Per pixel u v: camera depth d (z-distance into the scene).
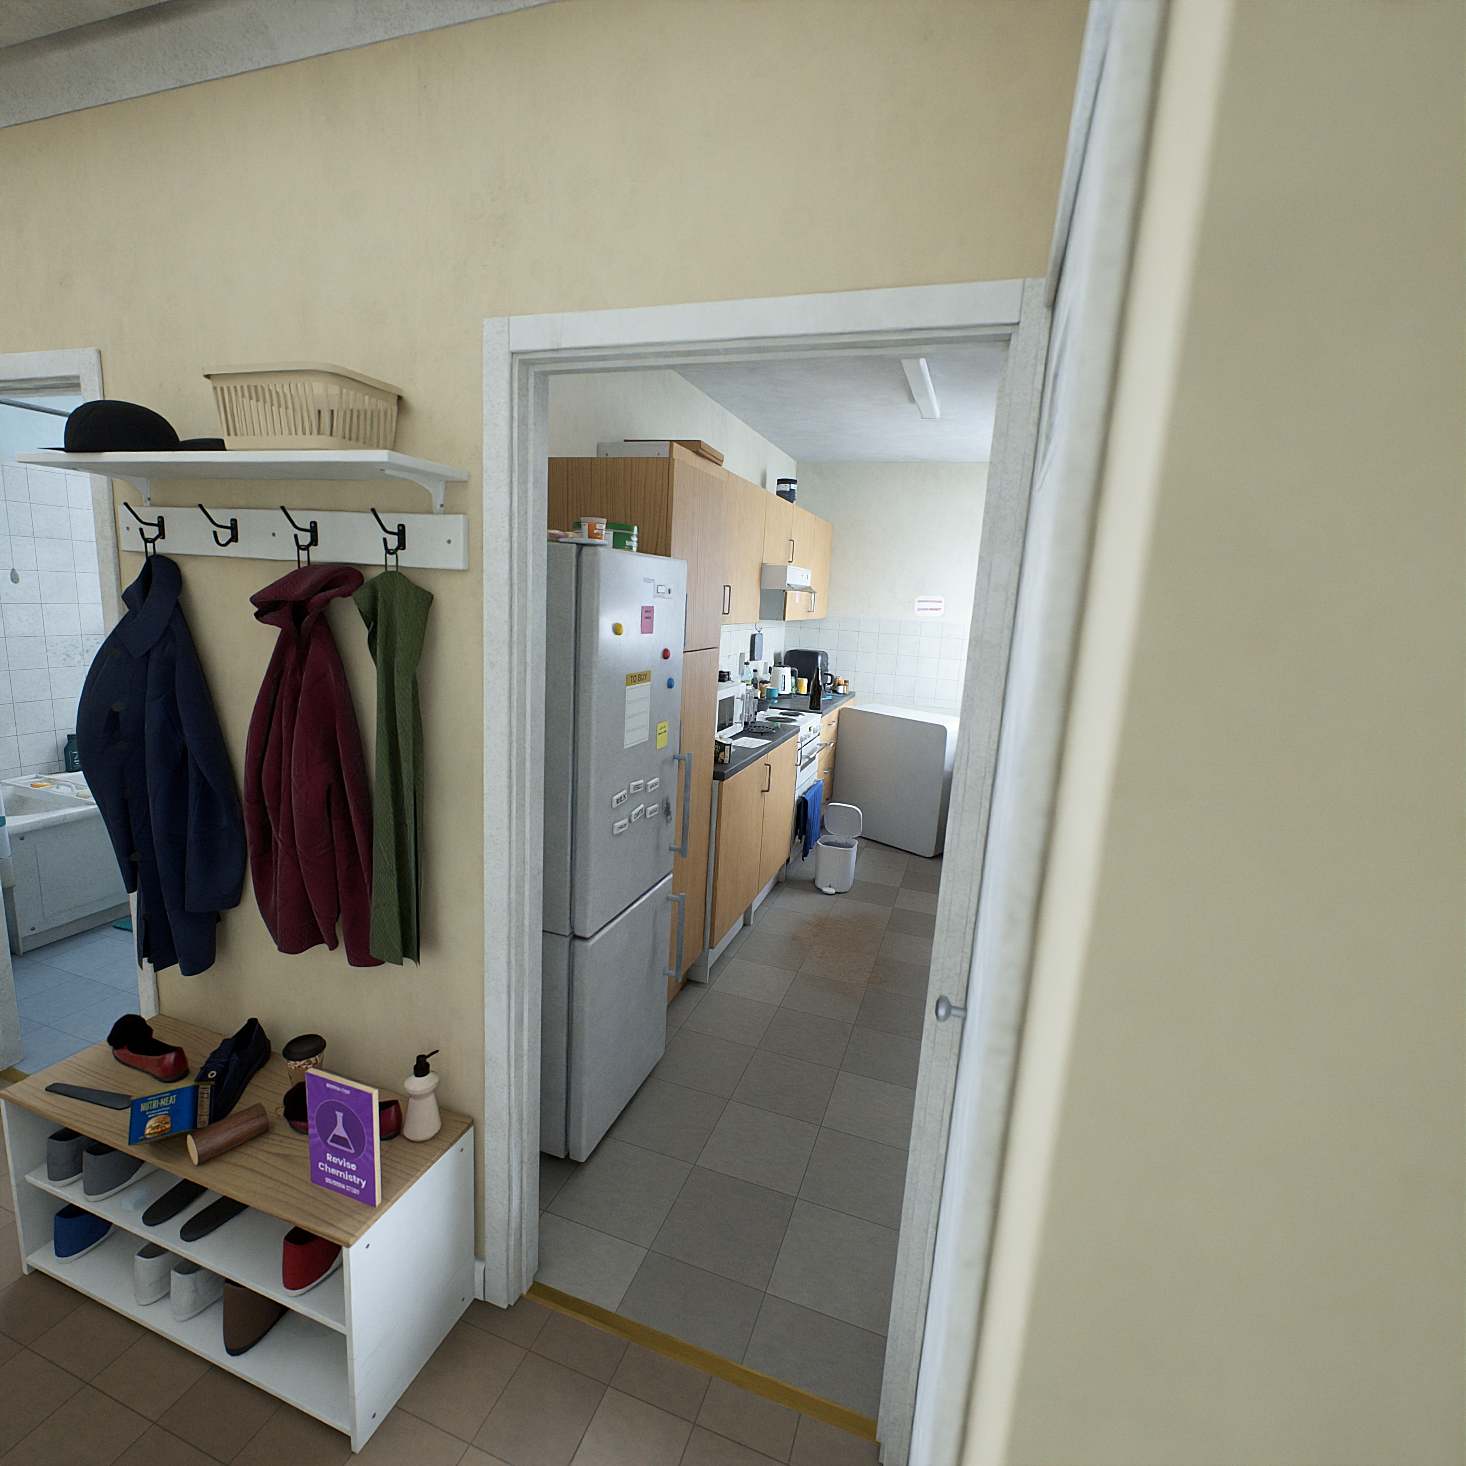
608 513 2.348
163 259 1.542
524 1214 1.660
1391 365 0.149
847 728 5.096
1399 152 0.144
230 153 1.445
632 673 1.973
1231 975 0.176
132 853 1.647
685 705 2.557
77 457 1.431
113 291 1.602
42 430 3.420
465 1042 1.597
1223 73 0.151
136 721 1.618
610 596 1.813
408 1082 1.513
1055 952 0.234
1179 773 0.173
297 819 1.492
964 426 4.185
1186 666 0.169
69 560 3.578
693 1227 1.905
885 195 1.074
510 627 1.392
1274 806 0.168
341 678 1.494
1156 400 0.176
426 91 1.288
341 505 1.486
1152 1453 0.200
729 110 1.128
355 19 1.299
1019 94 1.002
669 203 1.179
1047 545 0.284
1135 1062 0.186
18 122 1.612
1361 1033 0.169
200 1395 1.456
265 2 1.316
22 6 1.378
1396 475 0.152
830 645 5.729
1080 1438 0.207
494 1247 1.643
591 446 2.844
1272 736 0.166
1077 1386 0.204
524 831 1.498
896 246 1.080
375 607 1.436
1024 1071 0.278
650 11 1.144
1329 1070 0.172
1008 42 0.997
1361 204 0.147
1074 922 0.204
